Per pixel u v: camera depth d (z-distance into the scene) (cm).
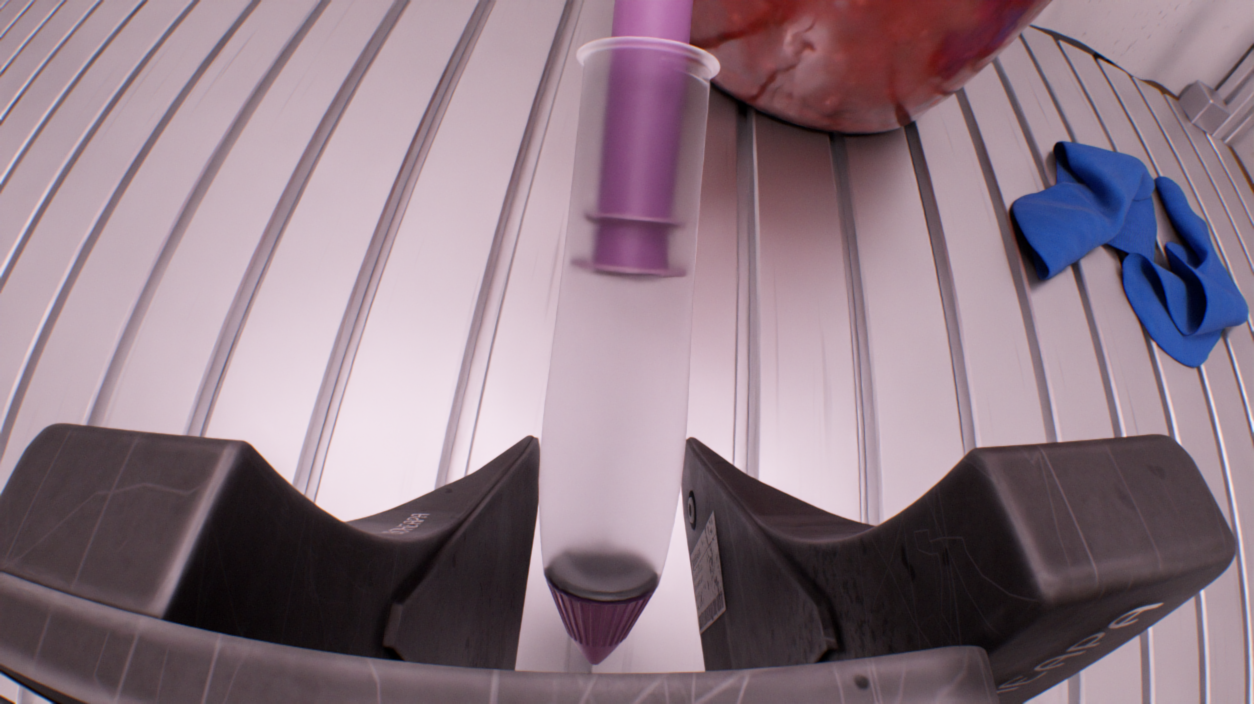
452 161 27.8
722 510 9.8
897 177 31.9
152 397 20.4
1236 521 25.2
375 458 21.1
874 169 31.9
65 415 19.3
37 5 31.3
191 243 23.8
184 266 23.3
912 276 28.7
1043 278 29.8
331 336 23.0
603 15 34.9
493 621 9.3
